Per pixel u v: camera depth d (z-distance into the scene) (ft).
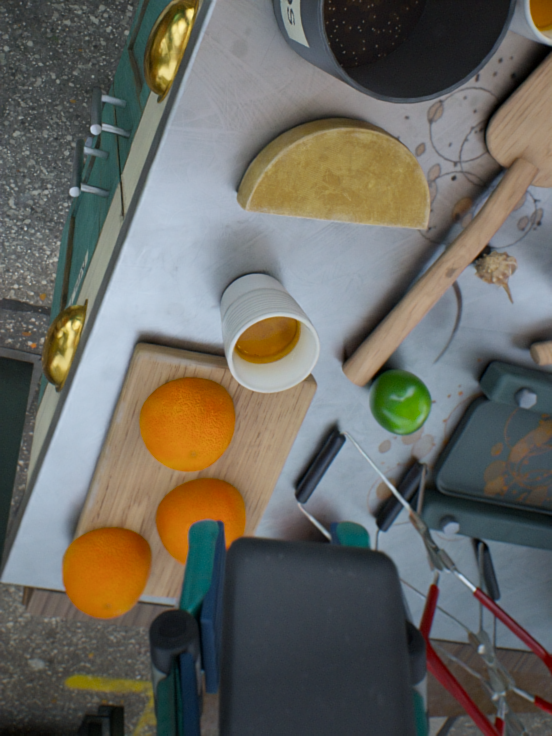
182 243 1.442
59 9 4.163
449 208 1.508
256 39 1.315
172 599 1.796
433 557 1.404
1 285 4.739
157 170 1.377
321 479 1.727
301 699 0.240
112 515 1.592
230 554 0.275
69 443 1.577
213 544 0.693
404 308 1.515
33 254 4.694
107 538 1.578
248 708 0.240
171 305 1.490
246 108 1.360
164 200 1.402
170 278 1.467
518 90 1.397
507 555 1.928
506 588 1.976
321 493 1.744
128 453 1.537
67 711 6.316
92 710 6.360
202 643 0.597
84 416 1.557
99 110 2.240
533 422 1.748
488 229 1.443
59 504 1.633
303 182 1.325
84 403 1.545
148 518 1.611
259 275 1.473
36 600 1.728
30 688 6.142
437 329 1.618
